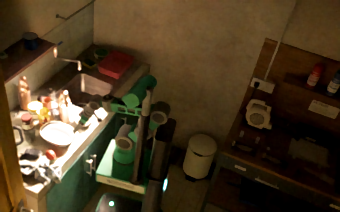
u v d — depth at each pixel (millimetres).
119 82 3076
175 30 3036
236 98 3180
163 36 3116
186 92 3363
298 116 3014
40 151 2397
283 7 2580
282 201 3215
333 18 2489
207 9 2817
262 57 2841
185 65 3196
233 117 3312
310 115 2964
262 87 2948
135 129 2087
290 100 2958
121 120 3136
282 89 2931
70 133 2555
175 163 3668
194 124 3549
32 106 2584
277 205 3096
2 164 1610
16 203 1830
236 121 2990
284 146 2847
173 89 3404
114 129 3080
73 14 2809
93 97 2079
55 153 2434
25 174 2245
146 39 3204
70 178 2590
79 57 3269
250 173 2736
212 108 3349
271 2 2594
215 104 3309
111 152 2336
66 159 2409
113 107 2044
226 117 3344
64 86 2952
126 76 3150
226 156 2734
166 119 1991
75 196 2810
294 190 2657
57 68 3034
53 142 2421
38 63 2760
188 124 3581
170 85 3391
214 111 3359
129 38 3271
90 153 2747
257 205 3142
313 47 2657
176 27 3016
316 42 2628
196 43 3027
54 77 3017
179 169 3618
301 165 2721
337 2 2422
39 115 2506
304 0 2498
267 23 2692
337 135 2970
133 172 2136
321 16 2513
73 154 2475
